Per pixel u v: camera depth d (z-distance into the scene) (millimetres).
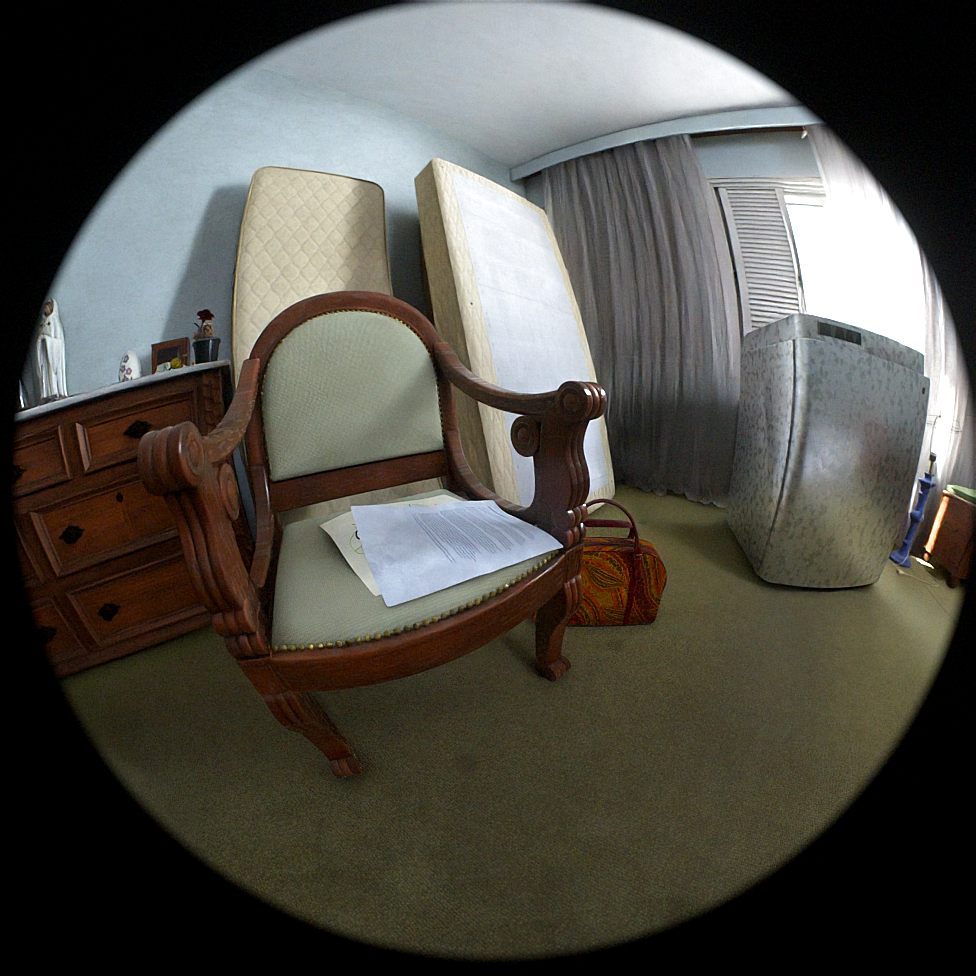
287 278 766
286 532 515
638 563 728
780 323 638
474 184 1005
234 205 602
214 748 265
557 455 478
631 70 468
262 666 242
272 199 619
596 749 410
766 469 842
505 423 1064
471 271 979
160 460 142
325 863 144
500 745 445
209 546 204
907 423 323
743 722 352
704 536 1199
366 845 199
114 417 327
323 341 547
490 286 1049
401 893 126
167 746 199
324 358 552
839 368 450
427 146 1161
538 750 428
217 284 720
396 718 497
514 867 186
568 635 759
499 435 1041
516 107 938
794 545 662
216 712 354
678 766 319
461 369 671
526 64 551
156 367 566
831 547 570
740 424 1125
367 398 617
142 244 358
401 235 1325
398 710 520
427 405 703
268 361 492
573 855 197
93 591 270
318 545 445
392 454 673
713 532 1222
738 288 1261
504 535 493
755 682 438
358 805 274
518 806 306
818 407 534
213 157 386
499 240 1105
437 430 729
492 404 581
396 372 648
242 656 228
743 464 1084
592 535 1319
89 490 274
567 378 1365
